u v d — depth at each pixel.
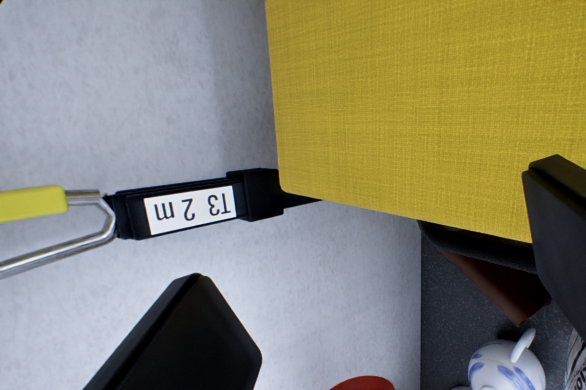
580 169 0.062
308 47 0.170
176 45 0.228
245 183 0.231
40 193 0.166
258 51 0.270
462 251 0.213
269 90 0.282
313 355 0.369
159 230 0.198
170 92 0.231
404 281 0.470
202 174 0.255
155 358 0.063
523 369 0.371
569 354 0.249
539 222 0.073
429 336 0.517
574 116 0.104
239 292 0.293
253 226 0.293
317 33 0.164
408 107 0.141
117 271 0.226
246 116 0.272
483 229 0.133
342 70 0.159
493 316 0.439
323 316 0.370
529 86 0.110
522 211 0.121
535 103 0.110
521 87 0.112
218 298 0.086
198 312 0.077
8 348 0.192
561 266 0.068
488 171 0.126
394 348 0.479
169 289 0.078
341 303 0.387
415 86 0.137
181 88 0.235
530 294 0.355
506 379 0.370
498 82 0.116
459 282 0.461
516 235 0.125
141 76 0.217
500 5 0.110
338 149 0.172
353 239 0.384
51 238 0.199
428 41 0.129
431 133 0.137
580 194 0.056
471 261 0.365
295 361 0.352
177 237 0.250
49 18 0.181
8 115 0.177
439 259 0.473
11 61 0.173
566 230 0.060
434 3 0.124
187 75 0.236
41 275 0.198
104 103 0.206
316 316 0.363
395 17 0.135
